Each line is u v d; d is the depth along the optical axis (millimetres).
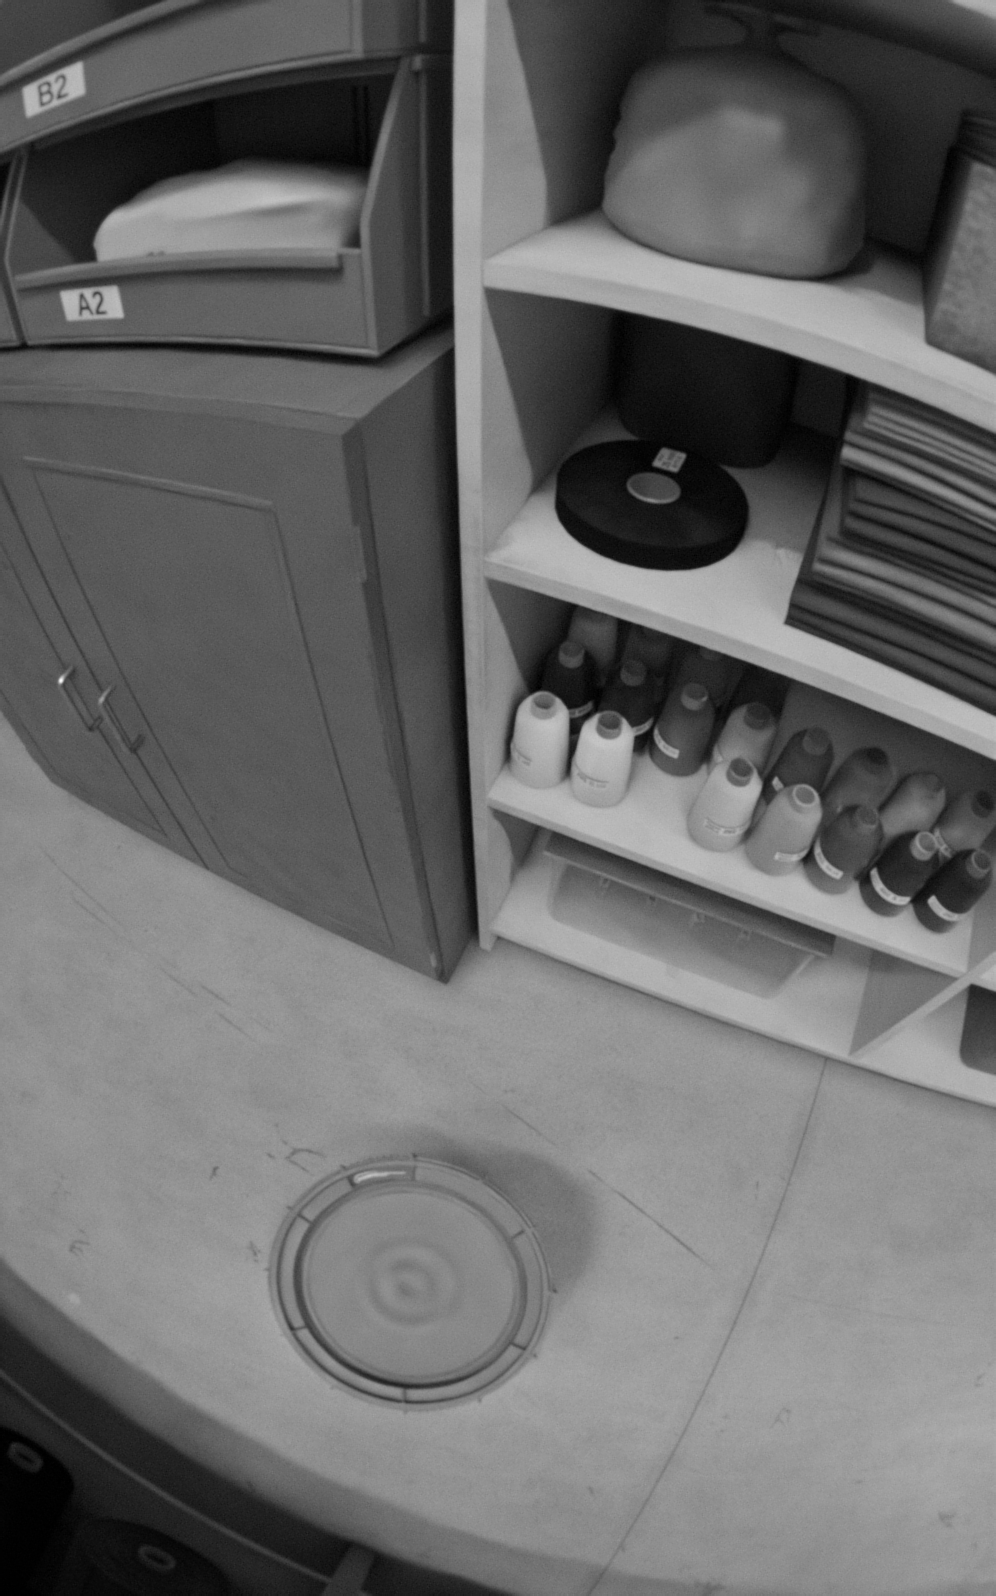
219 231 409
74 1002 1114
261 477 448
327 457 416
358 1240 750
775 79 285
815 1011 1064
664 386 616
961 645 477
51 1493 440
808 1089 1089
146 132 468
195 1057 1084
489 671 694
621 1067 1113
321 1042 1116
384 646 562
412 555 544
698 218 363
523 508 612
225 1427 737
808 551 524
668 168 344
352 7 228
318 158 559
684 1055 1124
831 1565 584
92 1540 391
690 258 388
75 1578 322
